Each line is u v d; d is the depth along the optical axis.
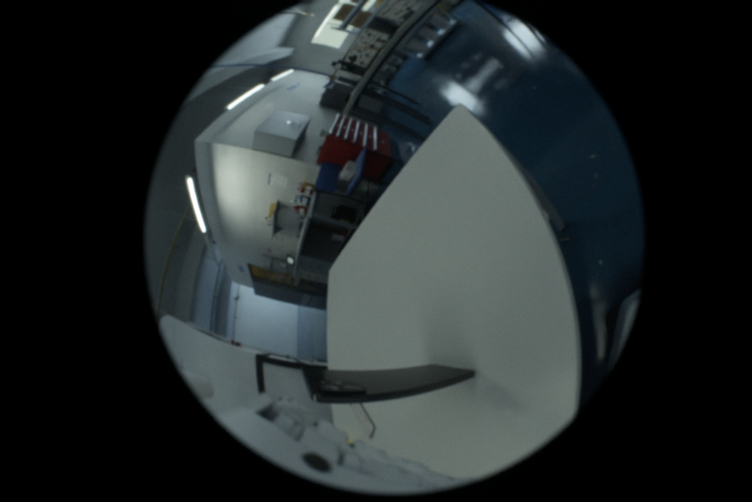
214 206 2.398
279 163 2.110
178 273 2.207
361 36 0.958
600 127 0.355
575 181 0.563
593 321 0.377
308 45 3.289
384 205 0.475
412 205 0.364
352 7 1.262
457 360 0.193
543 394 0.087
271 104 2.431
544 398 0.083
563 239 0.614
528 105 0.794
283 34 2.284
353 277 0.551
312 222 3.151
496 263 0.189
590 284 0.445
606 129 0.320
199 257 2.909
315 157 2.327
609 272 0.363
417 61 2.892
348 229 2.835
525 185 0.171
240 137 1.777
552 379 0.088
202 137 1.355
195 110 1.311
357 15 1.471
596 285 0.414
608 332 0.283
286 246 3.664
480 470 0.071
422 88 2.264
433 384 0.136
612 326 0.225
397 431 0.221
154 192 0.969
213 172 1.847
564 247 0.604
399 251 0.367
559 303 0.114
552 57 0.469
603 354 0.260
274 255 3.919
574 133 0.529
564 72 0.440
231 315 7.162
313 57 3.793
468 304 0.208
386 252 0.411
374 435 0.266
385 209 0.464
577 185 0.554
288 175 2.300
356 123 2.425
